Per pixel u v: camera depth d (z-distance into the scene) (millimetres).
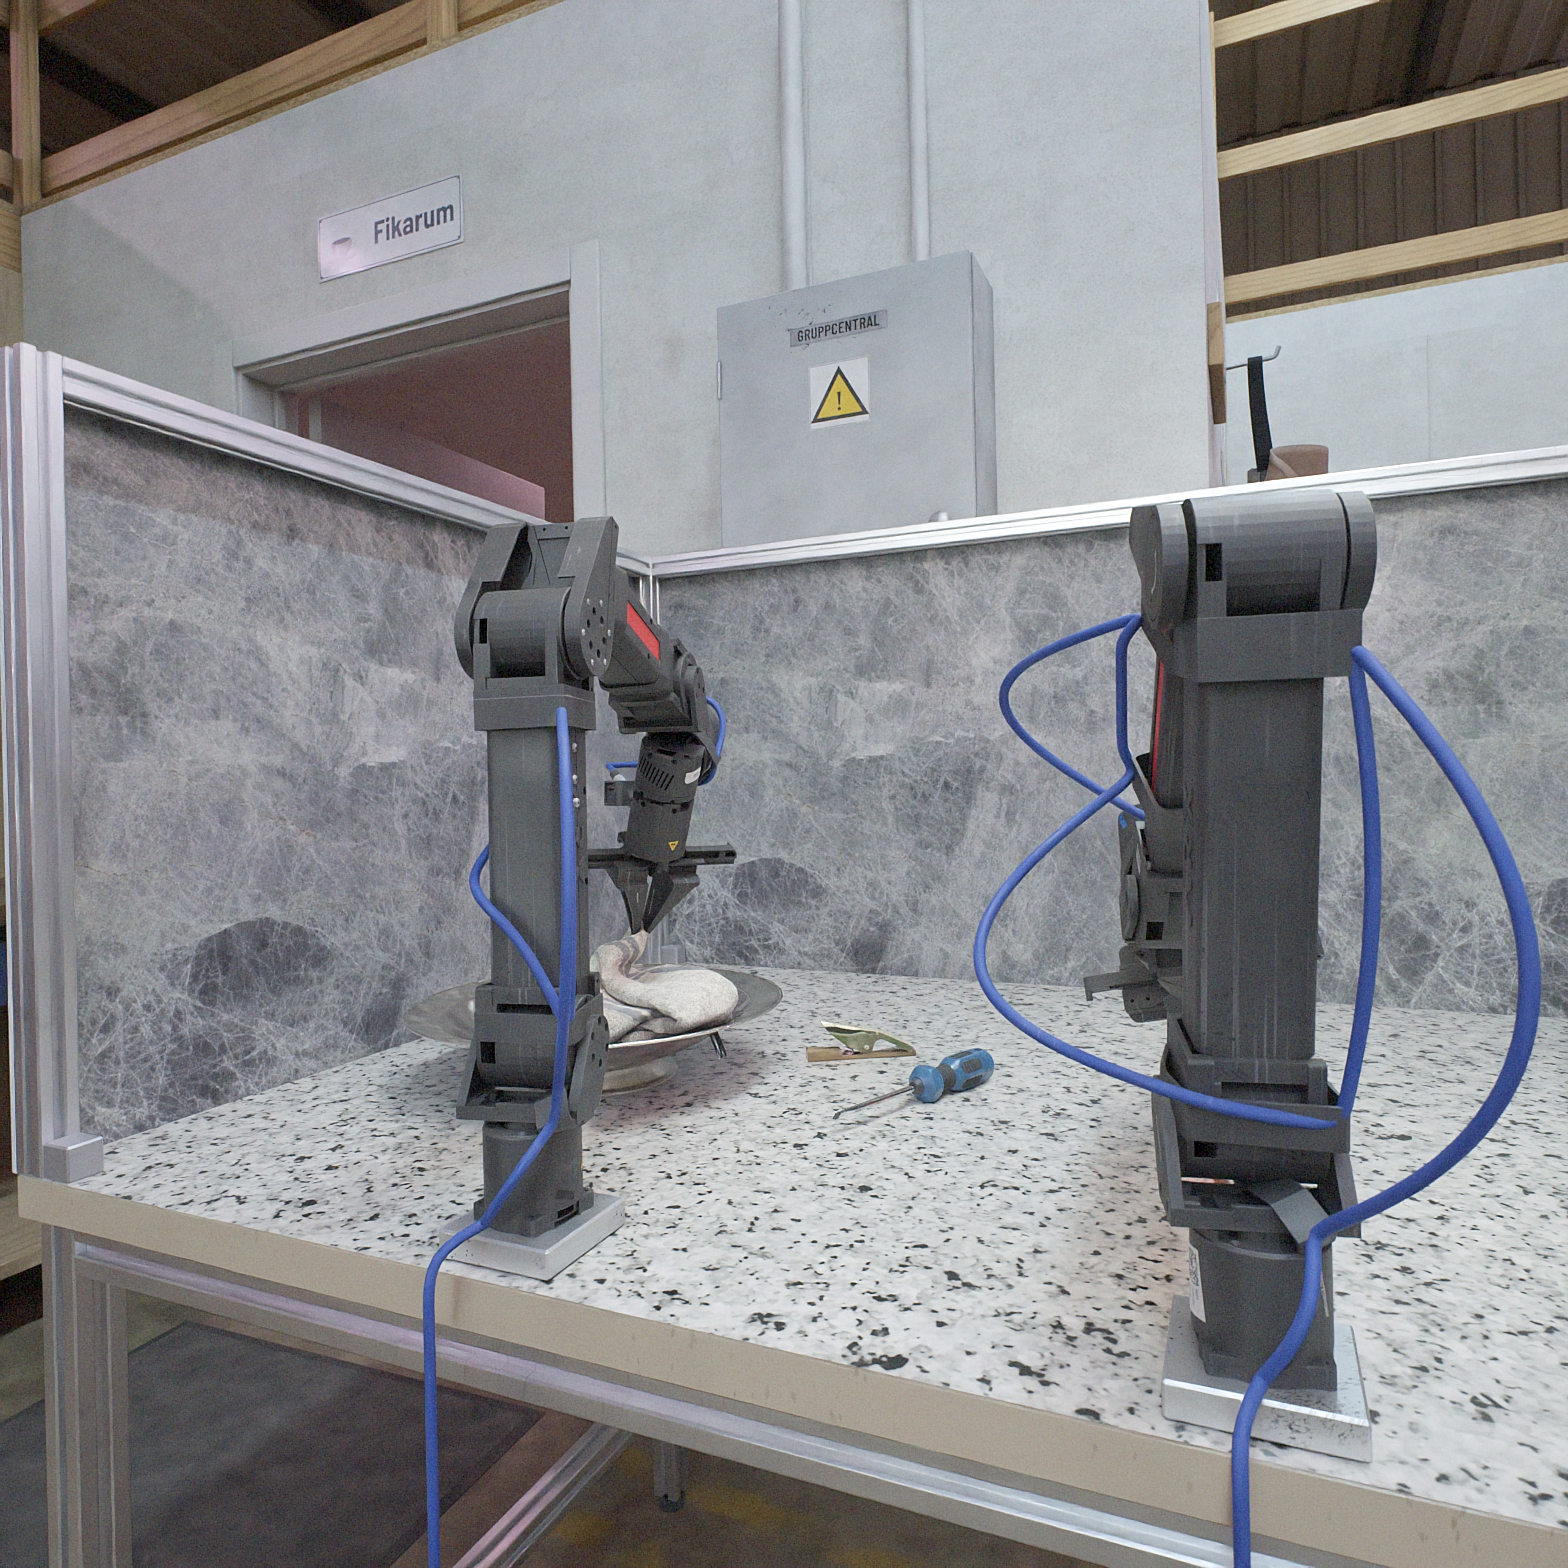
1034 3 1590
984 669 1399
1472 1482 415
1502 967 1163
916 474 1525
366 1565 1461
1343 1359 470
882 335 1544
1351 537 427
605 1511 1566
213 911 932
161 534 894
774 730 1528
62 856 786
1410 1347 511
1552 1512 397
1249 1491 433
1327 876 1233
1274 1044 467
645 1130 845
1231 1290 458
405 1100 938
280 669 1002
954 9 1642
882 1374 500
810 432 1594
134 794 868
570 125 1946
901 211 1682
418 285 2103
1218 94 5957
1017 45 1602
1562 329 3078
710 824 1573
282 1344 2051
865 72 1704
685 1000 883
